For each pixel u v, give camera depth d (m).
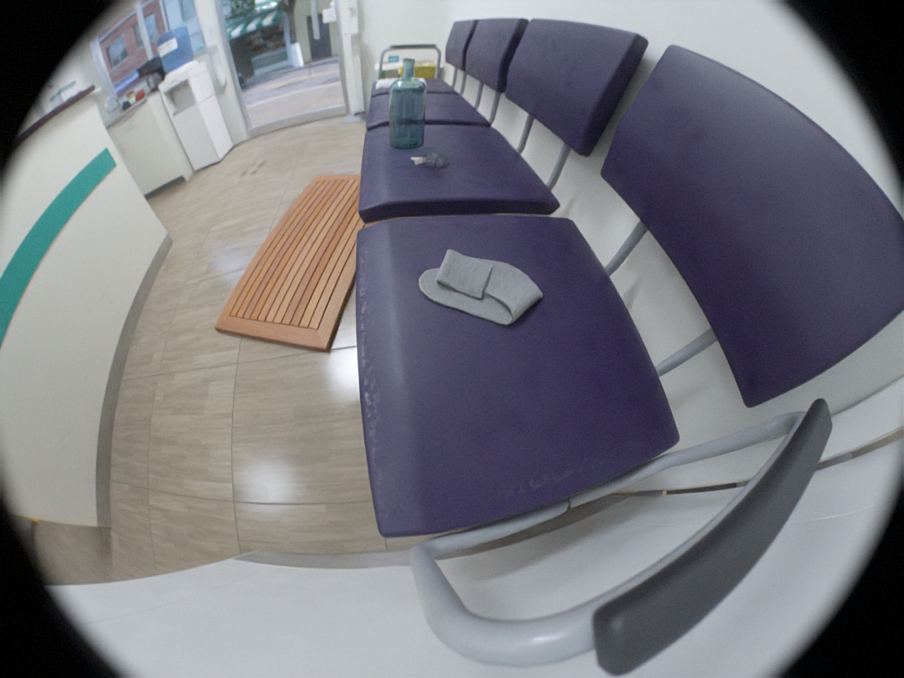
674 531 0.239
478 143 0.652
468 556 0.440
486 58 0.648
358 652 0.140
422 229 0.438
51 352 0.275
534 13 0.427
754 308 0.183
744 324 0.200
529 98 0.521
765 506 0.053
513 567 0.336
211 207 1.196
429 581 0.125
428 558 0.175
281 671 0.086
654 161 0.273
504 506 0.253
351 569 0.411
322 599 0.261
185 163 1.360
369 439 0.287
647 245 0.428
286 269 0.924
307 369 0.772
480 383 0.319
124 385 0.642
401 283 0.379
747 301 0.191
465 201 0.504
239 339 0.800
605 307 0.396
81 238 0.395
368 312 0.362
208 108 1.163
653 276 0.430
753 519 0.052
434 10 1.164
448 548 0.232
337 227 1.043
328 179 1.240
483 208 0.526
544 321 0.370
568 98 0.391
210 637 0.095
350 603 0.256
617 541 0.300
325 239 1.006
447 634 0.070
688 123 0.200
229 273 0.940
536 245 0.447
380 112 0.769
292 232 1.027
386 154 0.576
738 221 0.181
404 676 0.107
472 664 0.120
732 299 0.213
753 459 0.217
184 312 0.835
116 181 0.521
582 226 0.619
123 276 0.681
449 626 0.073
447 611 0.085
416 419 0.292
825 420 0.069
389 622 0.206
